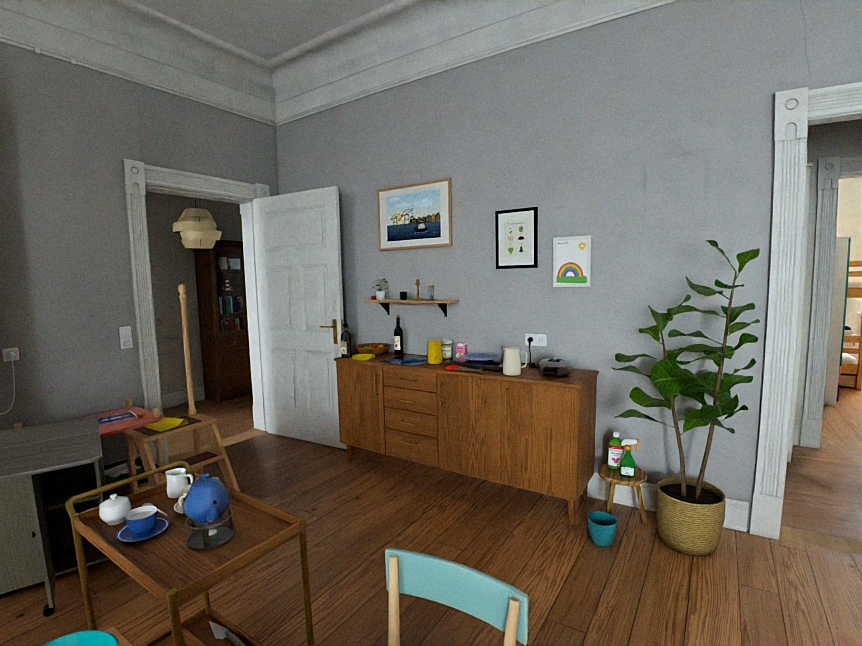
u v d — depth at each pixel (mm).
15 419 2664
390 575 1014
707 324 2434
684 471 2322
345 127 3733
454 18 3034
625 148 2570
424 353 3520
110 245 3084
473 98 3065
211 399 5476
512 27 2859
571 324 2856
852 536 2295
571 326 2858
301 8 3025
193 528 1219
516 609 865
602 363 2773
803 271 3110
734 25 2210
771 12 2118
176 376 5265
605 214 2672
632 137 2543
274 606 1933
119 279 3145
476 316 3231
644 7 2419
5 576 1900
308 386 3937
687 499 2288
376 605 1937
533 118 2850
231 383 5488
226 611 1900
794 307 2190
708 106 2319
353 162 3723
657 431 2633
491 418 2732
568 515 2660
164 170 3343
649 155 2504
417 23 3159
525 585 2048
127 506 1380
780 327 2233
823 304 3426
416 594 1023
